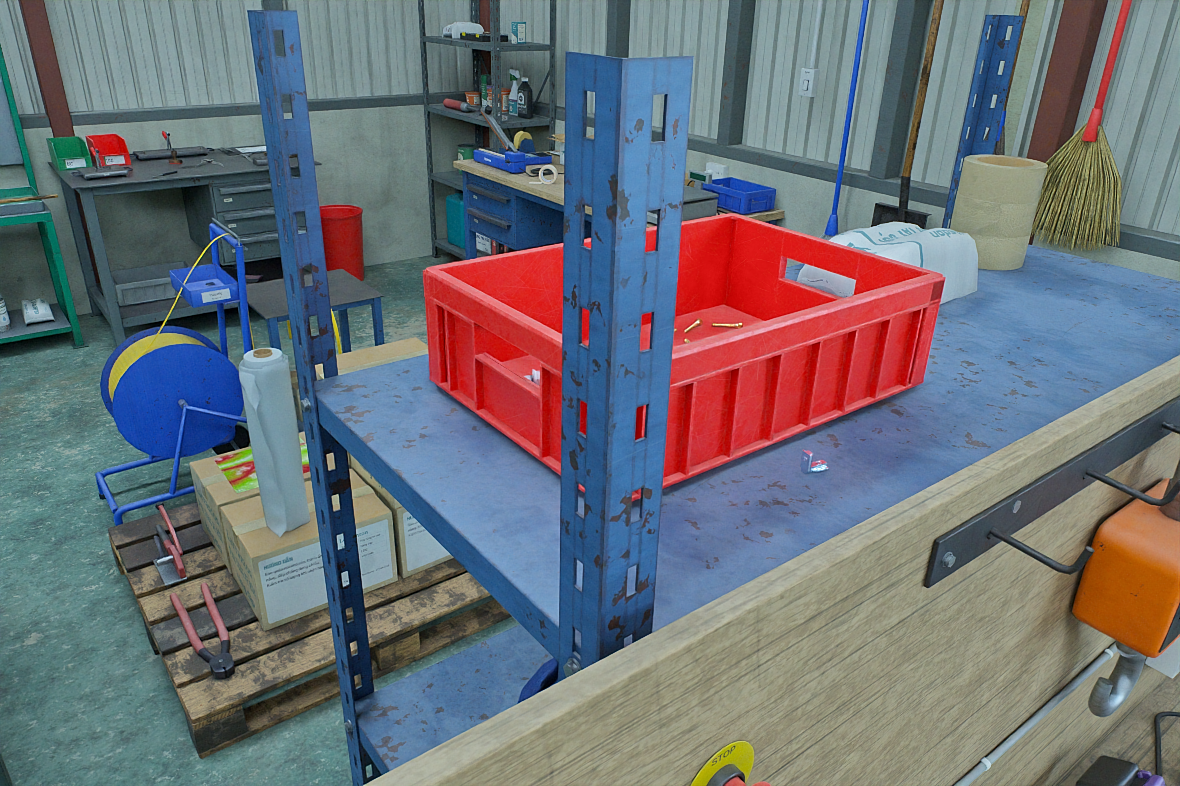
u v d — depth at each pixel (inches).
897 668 24.96
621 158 14.55
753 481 27.17
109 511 122.66
